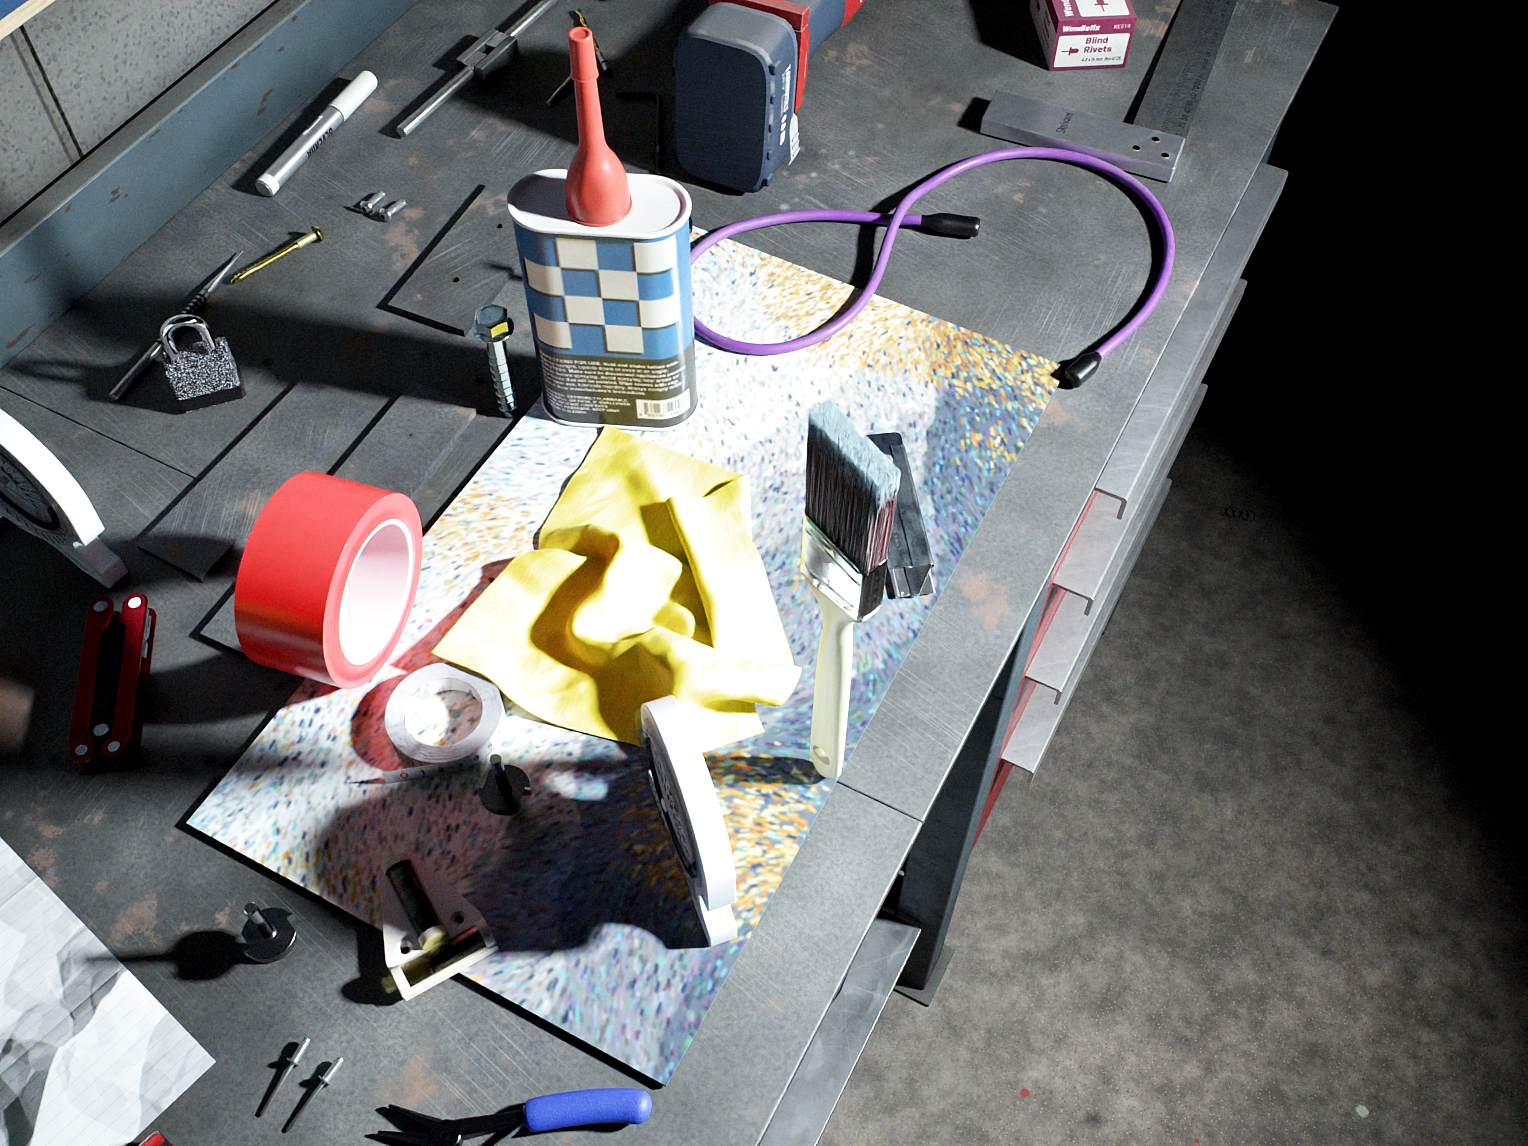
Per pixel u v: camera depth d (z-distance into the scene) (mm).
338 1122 697
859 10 1210
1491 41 2666
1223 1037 1614
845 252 1045
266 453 923
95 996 727
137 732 812
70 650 844
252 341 985
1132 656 1896
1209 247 1055
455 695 826
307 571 746
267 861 767
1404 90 2579
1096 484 934
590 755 806
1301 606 1946
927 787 804
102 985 730
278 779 794
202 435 937
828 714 738
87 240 987
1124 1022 1622
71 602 862
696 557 862
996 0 1222
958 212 1071
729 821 785
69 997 727
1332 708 1857
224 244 1038
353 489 780
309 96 1130
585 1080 710
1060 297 1023
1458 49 2650
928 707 833
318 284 1017
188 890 762
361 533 763
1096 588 1136
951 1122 1557
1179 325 1125
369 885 760
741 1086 710
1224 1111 1569
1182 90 1149
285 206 1061
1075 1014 1626
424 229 1050
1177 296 1026
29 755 805
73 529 816
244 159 1090
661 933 748
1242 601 1948
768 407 953
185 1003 728
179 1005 727
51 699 825
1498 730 1843
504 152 1100
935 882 1401
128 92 1002
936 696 837
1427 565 1988
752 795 794
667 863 770
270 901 759
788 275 1024
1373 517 2033
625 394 914
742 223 1044
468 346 986
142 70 1006
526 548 885
